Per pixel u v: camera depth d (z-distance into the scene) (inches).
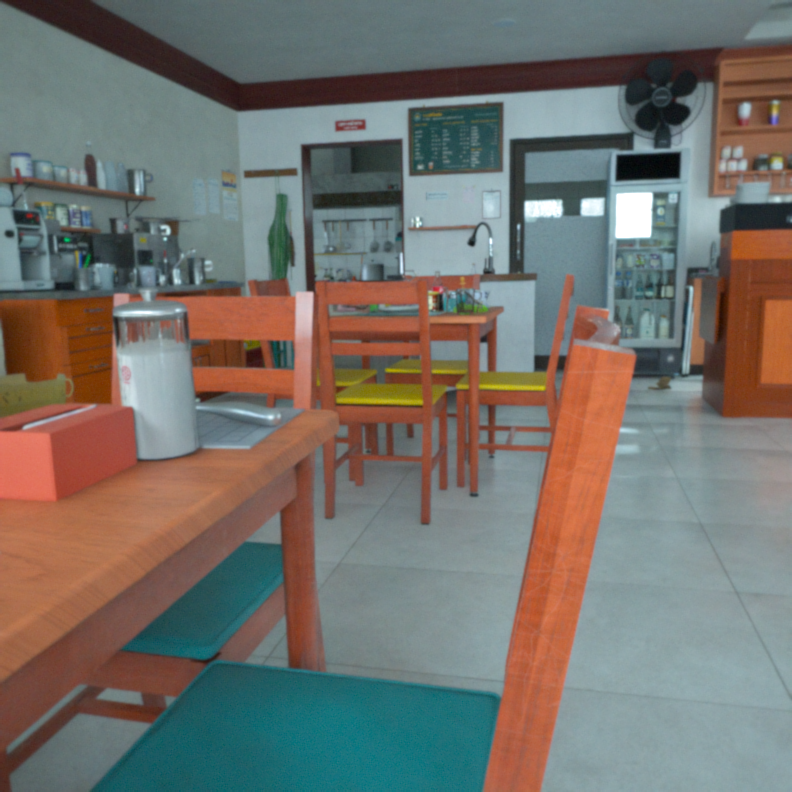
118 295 56.34
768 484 125.15
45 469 25.08
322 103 268.79
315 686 34.61
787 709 62.33
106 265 181.80
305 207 277.55
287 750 30.41
